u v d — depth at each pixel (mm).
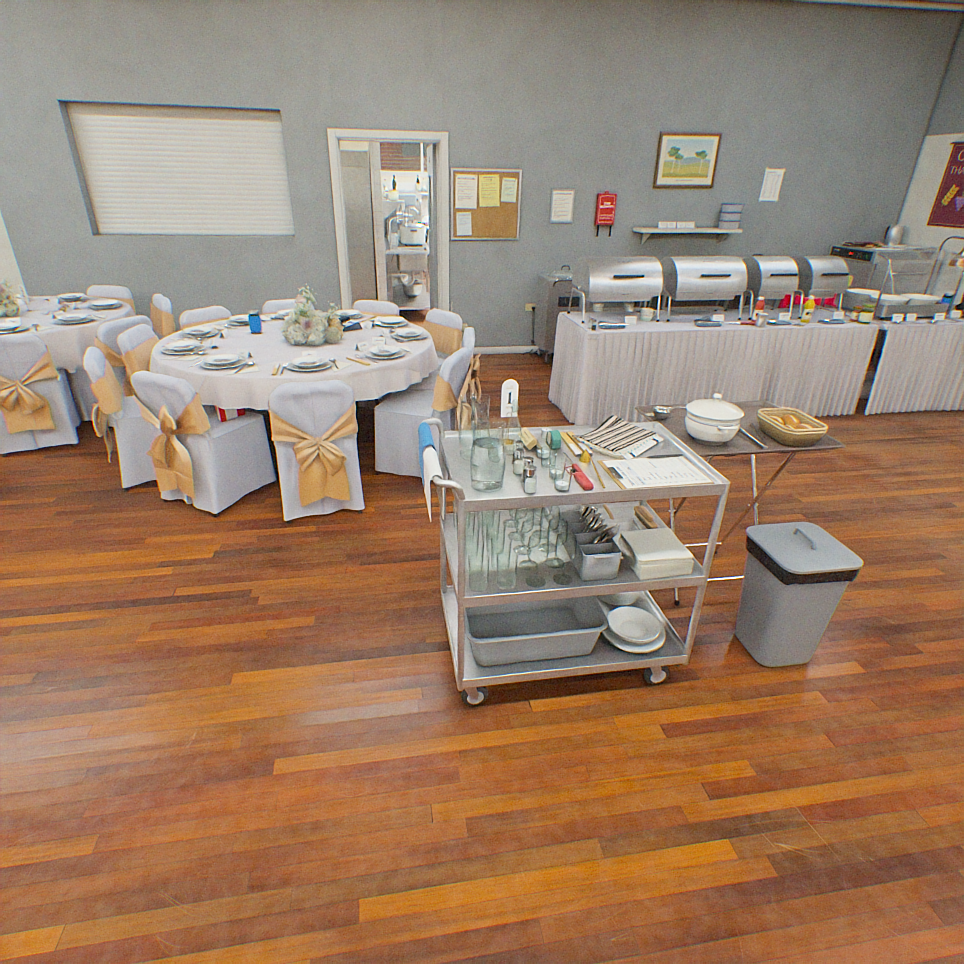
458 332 4618
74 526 3285
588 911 1604
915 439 4626
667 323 4741
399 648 2479
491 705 2220
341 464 3220
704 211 6368
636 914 1600
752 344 4659
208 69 5146
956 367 5072
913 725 2177
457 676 2102
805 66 5904
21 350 3855
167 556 3044
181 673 2337
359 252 7530
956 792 1941
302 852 1729
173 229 5772
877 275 6206
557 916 1592
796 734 2130
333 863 1703
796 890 1663
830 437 2494
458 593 1932
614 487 1909
